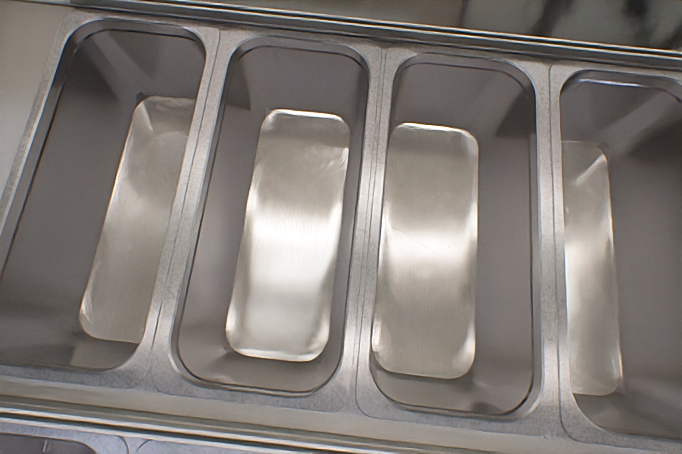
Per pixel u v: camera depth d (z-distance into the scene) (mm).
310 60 413
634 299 425
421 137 493
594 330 437
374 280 328
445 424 301
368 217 344
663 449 299
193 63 438
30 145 354
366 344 315
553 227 344
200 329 371
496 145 447
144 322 430
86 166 424
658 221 408
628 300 433
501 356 377
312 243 456
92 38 403
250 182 470
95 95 428
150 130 488
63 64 382
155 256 448
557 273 332
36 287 374
